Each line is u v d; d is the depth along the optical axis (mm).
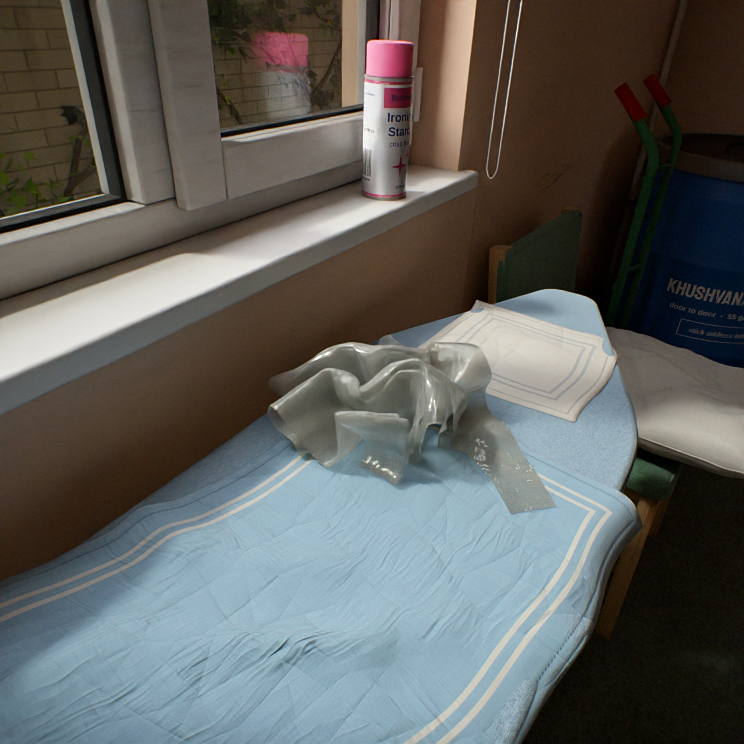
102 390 539
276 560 485
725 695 1290
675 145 1638
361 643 419
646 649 1375
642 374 1240
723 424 1113
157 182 628
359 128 864
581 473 600
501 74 1046
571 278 1463
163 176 632
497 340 832
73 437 529
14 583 465
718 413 1133
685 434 1126
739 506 1790
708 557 1617
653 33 1930
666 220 1887
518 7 1018
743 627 1435
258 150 707
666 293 1952
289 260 660
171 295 555
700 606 1481
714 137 2093
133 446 592
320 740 375
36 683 396
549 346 808
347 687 402
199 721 382
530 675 417
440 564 496
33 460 502
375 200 851
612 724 1228
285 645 418
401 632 432
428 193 897
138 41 561
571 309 936
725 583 1544
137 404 579
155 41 567
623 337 1390
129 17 547
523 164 1290
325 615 449
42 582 467
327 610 453
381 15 876
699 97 2216
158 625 435
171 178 641
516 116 1168
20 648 416
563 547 515
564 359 789
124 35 548
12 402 438
